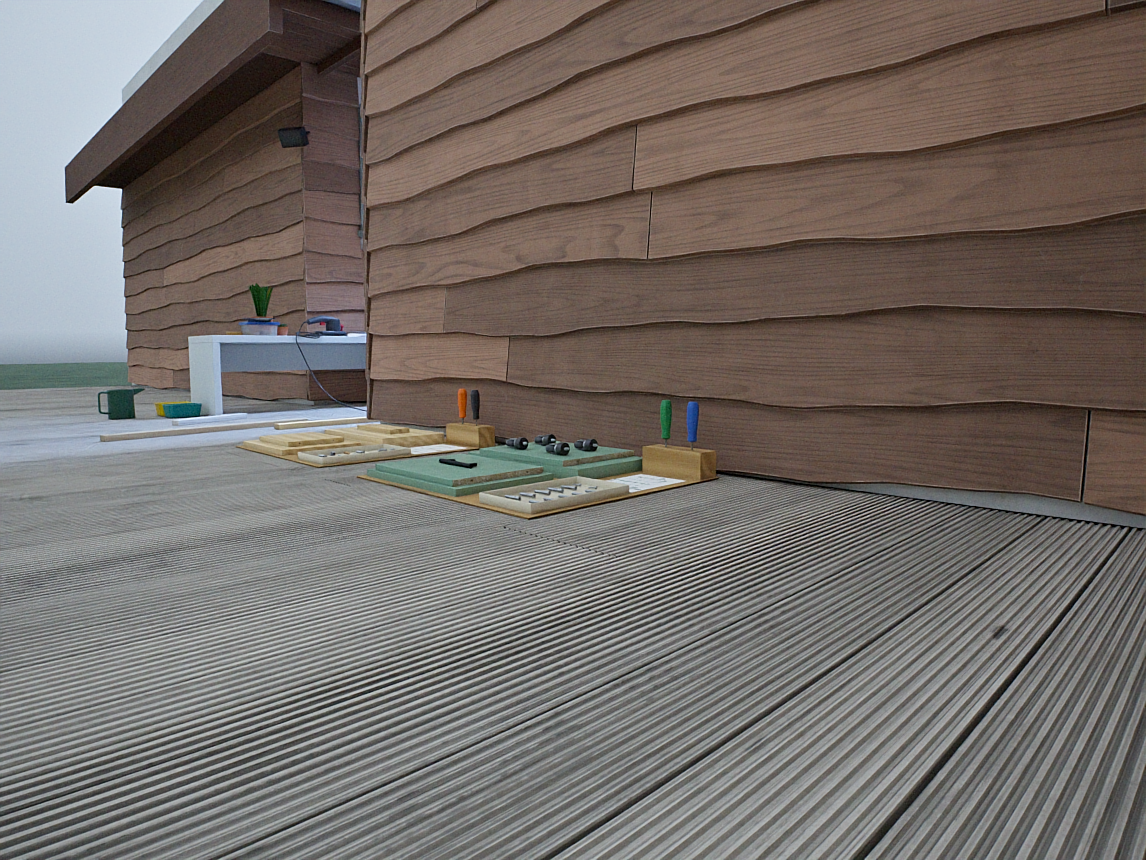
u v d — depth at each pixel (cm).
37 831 47.2
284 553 119.4
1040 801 51.5
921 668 74.4
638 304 211.5
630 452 204.8
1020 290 141.1
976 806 50.9
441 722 64.1
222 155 541.9
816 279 172.4
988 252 145.5
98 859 44.8
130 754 57.8
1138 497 129.2
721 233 189.7
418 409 297.7
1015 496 148.0
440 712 65.8
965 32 143.7
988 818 49.2
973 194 146.1
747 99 182.3
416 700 68.9
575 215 228.2
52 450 245.3
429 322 287.3
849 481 169.3
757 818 50.8
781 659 77.2
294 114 450.6
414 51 284.9
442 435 262.3
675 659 78.3
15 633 82.4
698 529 136.0
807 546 123.5
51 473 197.3
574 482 177.6
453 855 46.9
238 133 518.5
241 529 134.6
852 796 52.7
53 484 179.8
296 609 92.4
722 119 187.9
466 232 268.0
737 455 191.2
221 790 53.3
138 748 58.4
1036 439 141.7
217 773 55.9
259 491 172.9
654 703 68.4
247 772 56.1
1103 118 129.3
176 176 625.0
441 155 275.3
